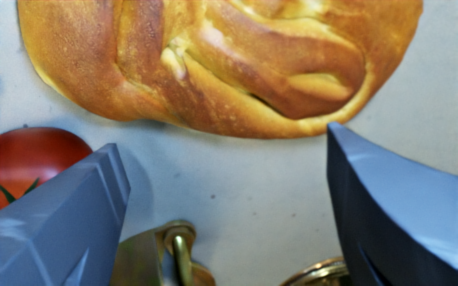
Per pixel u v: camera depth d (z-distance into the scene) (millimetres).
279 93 137
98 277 63
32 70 198
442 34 168
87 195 62
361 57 129
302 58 129
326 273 240
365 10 118
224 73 141
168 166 217
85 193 61
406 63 175
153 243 227
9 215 56
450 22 165
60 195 58
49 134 182
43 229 52
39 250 51
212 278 243
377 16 120
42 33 153
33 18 155
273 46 129
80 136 213
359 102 142
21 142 178
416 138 195
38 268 50
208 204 227
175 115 154
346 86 135
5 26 188
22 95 205
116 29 140
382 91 184
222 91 146
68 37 145
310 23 127
